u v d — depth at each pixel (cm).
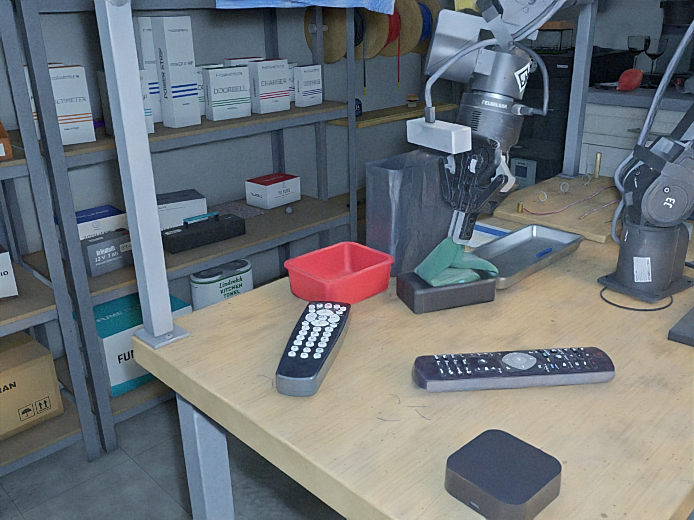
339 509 52.2
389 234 85.5
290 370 62.1
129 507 168.6
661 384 62.6
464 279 78.3
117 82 62.5
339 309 74.2
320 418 58.7
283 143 257.6
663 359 66.9
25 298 170.9
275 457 57.5
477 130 73.2
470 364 62.8
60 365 212.7
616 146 224.9
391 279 87.5
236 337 73.2
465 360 63.2
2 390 173.0
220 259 200.3
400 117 248.9
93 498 171.9
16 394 176.1
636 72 220.3
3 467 168.4
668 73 78.4
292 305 80.6
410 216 86.7
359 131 290.5
